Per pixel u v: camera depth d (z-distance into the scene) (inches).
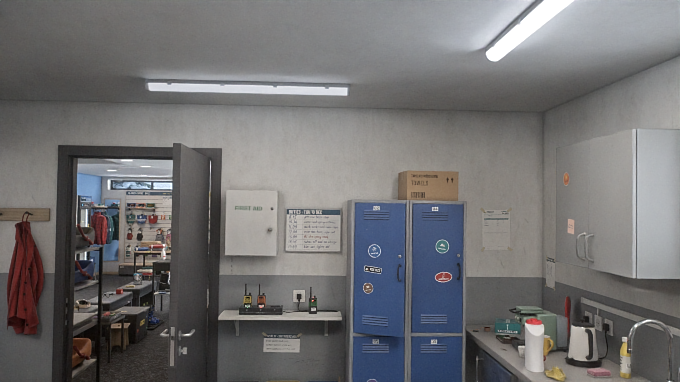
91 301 292.60
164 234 575.90
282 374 163.74
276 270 164.46
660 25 89.69
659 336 111.43
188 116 164.34
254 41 101.46
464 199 167.77
